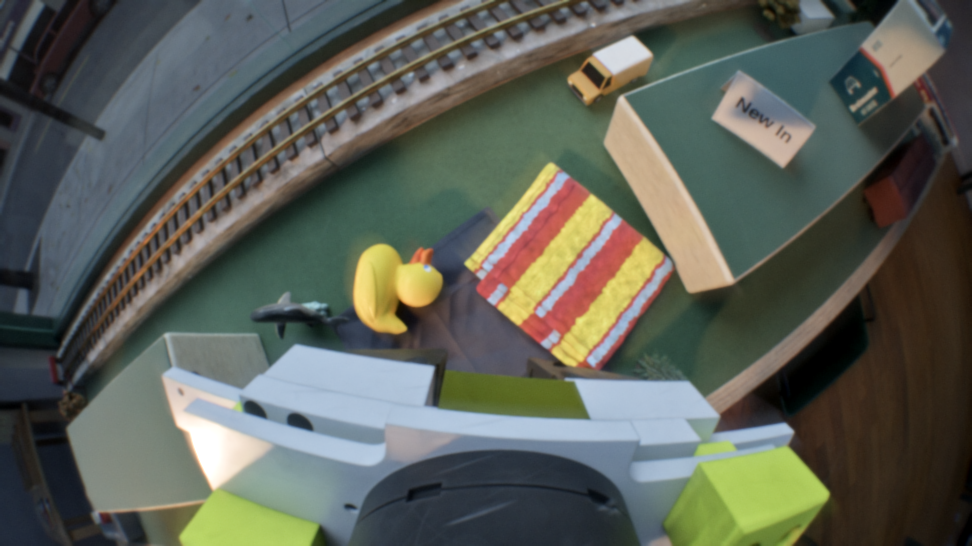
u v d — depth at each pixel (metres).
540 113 0.406
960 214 0.548
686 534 0.051
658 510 0.059
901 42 0.098
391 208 0.422
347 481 0.059
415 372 0.093
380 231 0.420
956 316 0.529
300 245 0.438
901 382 0.645
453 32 0.389
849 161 0.232
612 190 0.379
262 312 0.366
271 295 0.437
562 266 0.362
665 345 0.347
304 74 0.483
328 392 0.076
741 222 0.255
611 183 0.381
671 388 0.092
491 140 0.412
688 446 0.067
